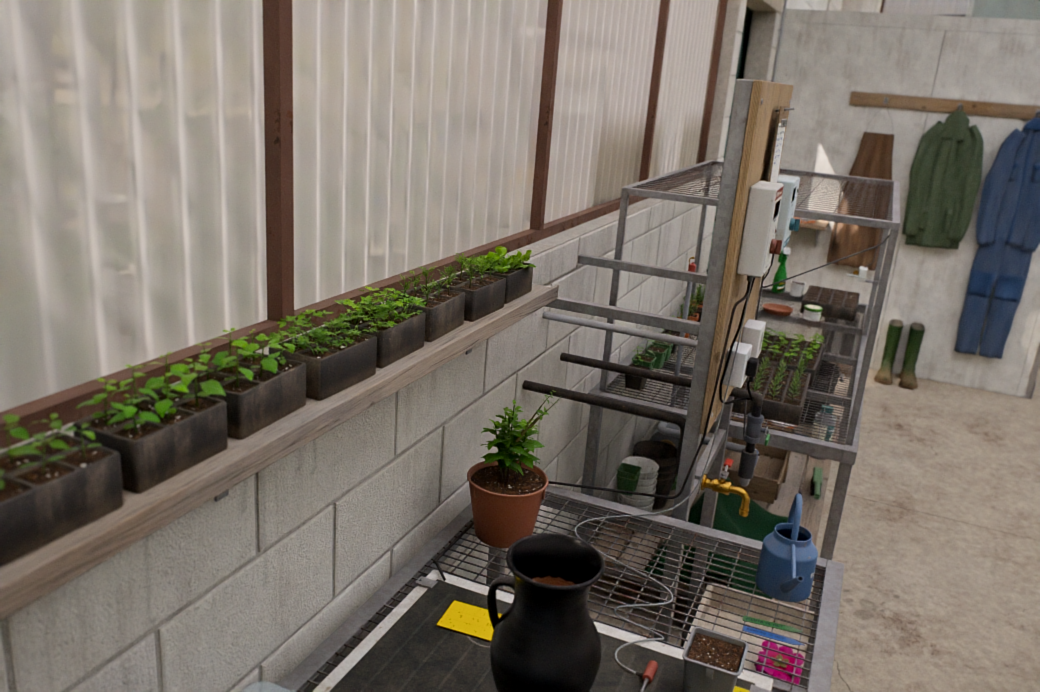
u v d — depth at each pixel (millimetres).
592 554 1156
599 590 3012
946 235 5260
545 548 1183
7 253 940
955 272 5379
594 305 1929
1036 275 5205
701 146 4214
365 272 1619
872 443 4492
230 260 1286
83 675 1019
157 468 897
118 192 1060
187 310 1204
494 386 2067
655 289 3478
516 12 2032
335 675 1320
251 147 1258
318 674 1352
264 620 1345
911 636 2896
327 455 1422
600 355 2892
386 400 1574
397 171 1668
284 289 1334
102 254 1068
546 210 2461
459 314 1525
